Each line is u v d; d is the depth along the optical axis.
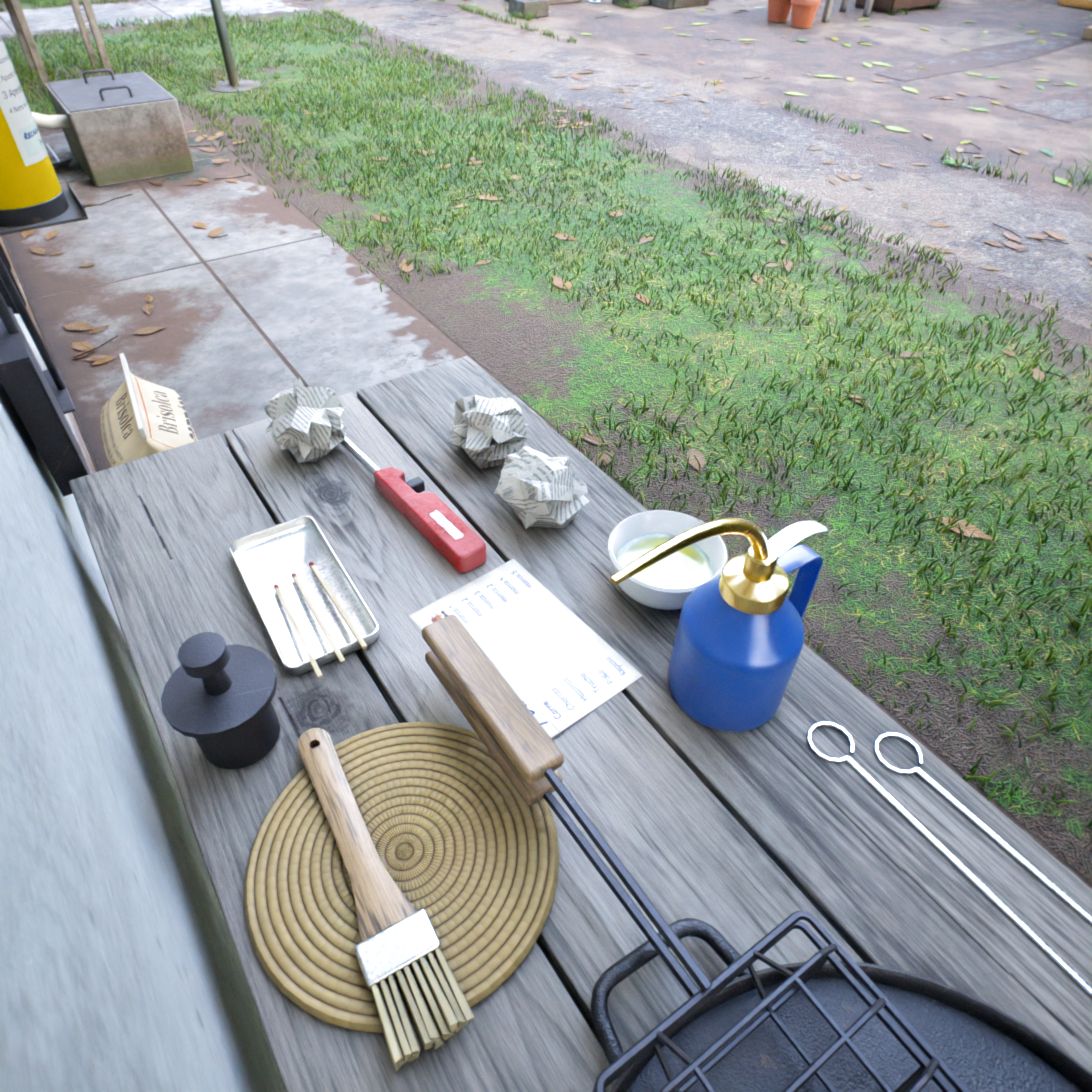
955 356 2.432
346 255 2.933
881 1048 0.372
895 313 2.608
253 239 3.034
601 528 0.652
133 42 5.536
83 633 0.532
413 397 0.797
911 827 0.460
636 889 0.378
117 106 3.311
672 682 0.519
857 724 0.513
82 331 2.474
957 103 4.708
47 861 0.244
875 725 0.512
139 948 0.307
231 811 0.462
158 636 0.560
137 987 0.280
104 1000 0.238
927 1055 0.334
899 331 2.549
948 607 1.645
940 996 0.385
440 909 0.415
